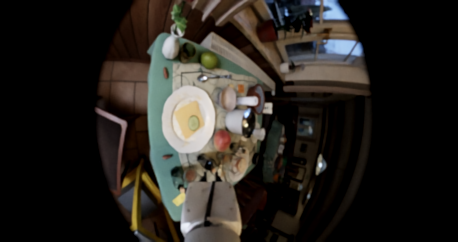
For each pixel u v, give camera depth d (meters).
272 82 1.075
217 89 0.396
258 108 0.644
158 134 0.222
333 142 1.887
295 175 7.433
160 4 0.165
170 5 0.191
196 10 0.254
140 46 0.334
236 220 0.088
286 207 3.411
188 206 0.097
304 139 4.328
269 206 3.617
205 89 0.349
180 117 0.270
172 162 0.257
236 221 0.086
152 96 0.202
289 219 2.878
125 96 0.439
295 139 4.790
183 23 0.109
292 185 4.690
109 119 0.180
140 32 0.238
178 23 0.103
